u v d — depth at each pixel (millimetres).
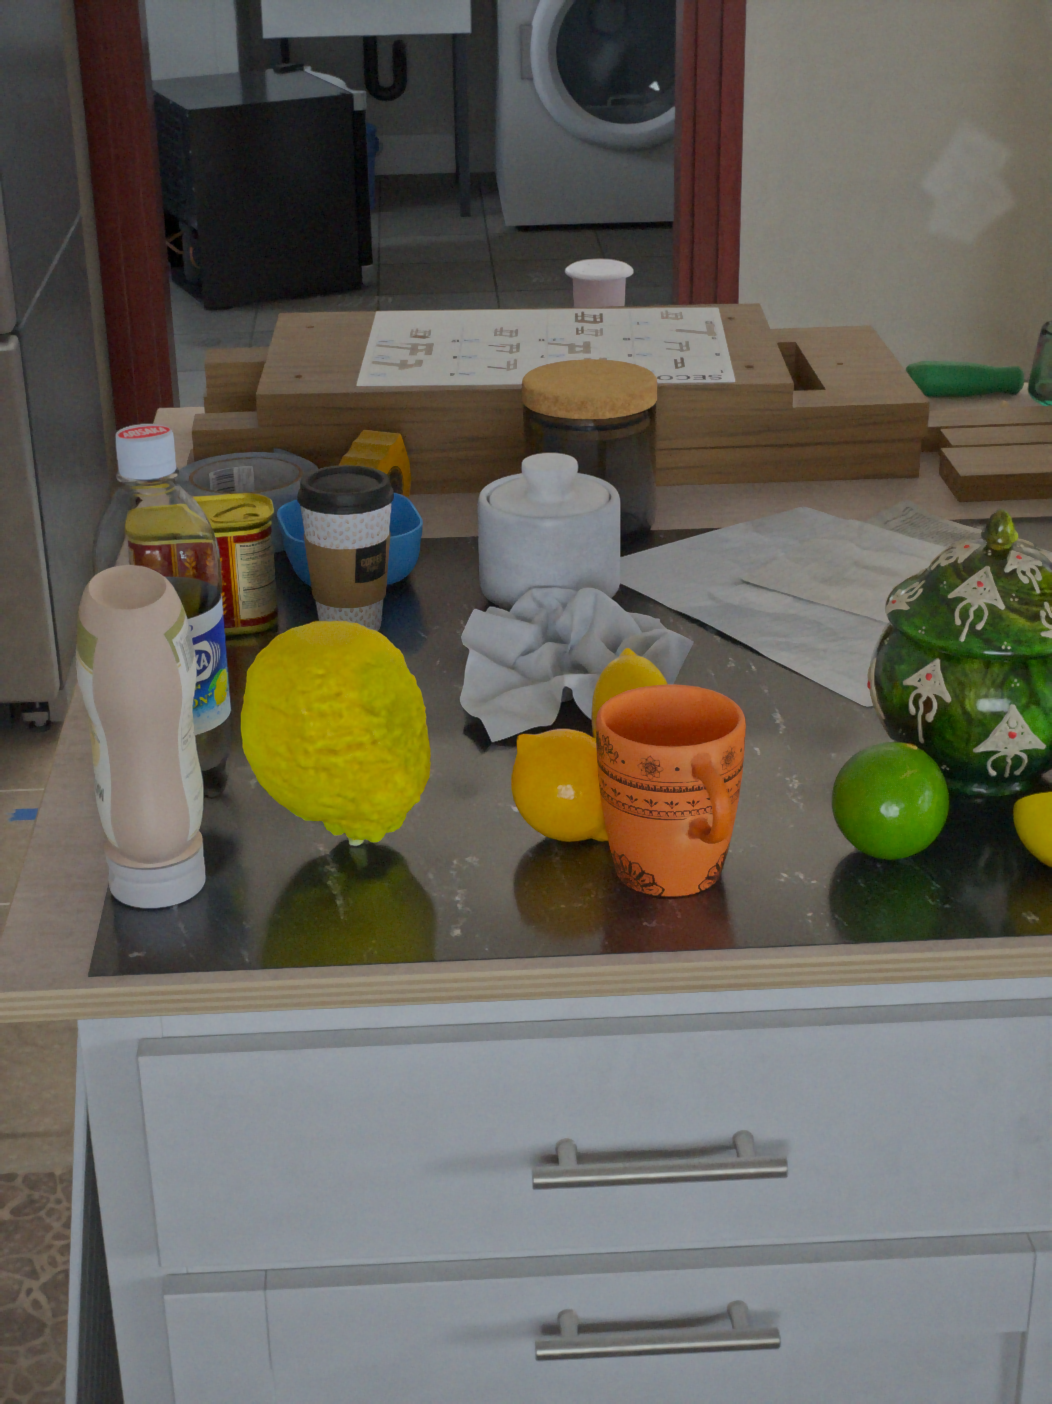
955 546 1281
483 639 1457
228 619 1517
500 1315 1251
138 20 4073
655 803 1167
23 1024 2733
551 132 6172
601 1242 1233
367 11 6188
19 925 1188
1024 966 1156
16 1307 2267
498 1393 1286
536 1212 1221
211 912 1195
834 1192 1226
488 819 1284
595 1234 1230
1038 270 4371
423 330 1882
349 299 5687
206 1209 1208
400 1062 1173
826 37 4155
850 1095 1199
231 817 1291
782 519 1707
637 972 1144
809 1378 1294
